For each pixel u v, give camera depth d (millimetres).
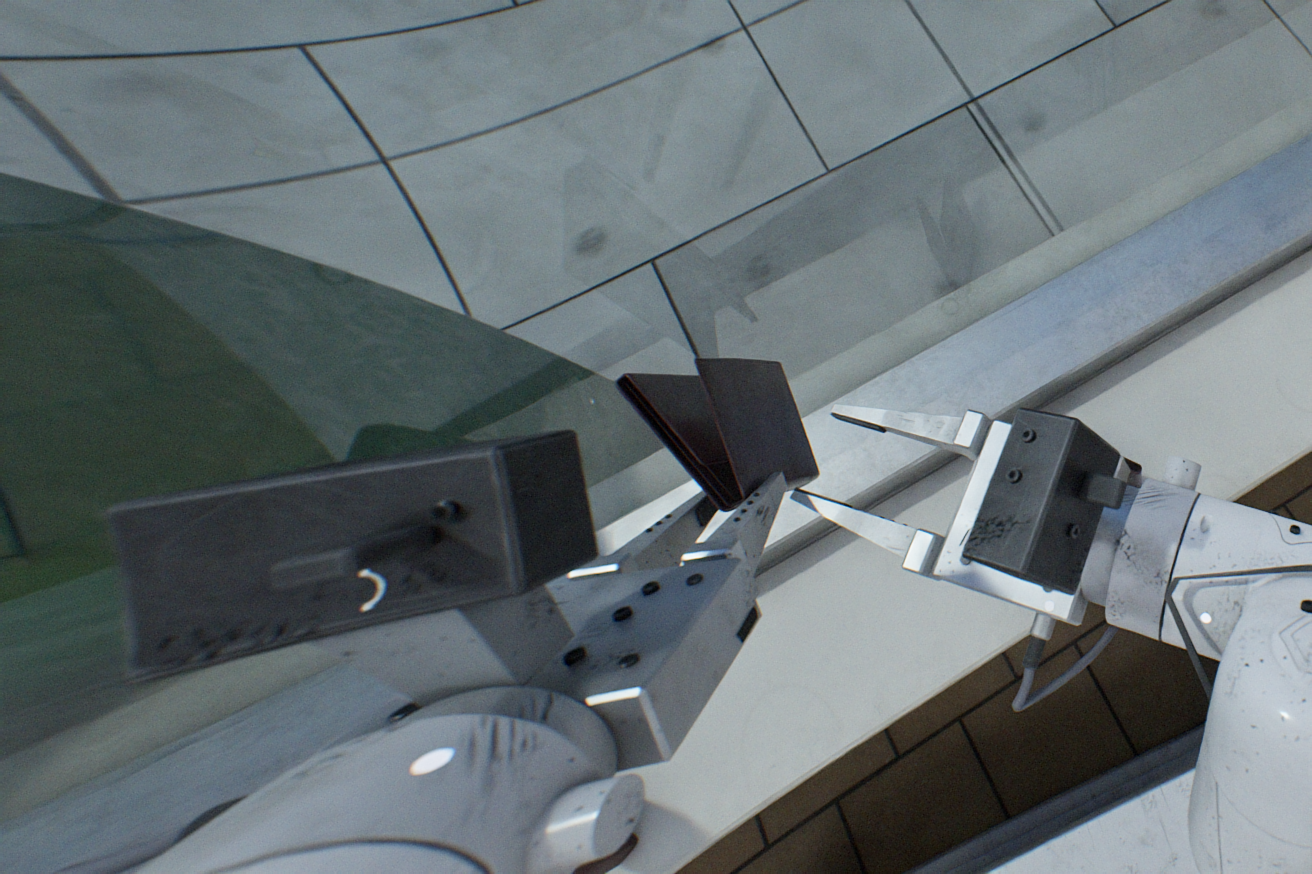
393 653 257
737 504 413
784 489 439
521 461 250
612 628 308
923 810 1172
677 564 392
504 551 244
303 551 245
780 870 1152
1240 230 830
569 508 266
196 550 245
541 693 268
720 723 713
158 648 246
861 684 722
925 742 1203
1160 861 794
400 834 228
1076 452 326
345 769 241
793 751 704
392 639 254
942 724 1211
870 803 1176
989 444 425
